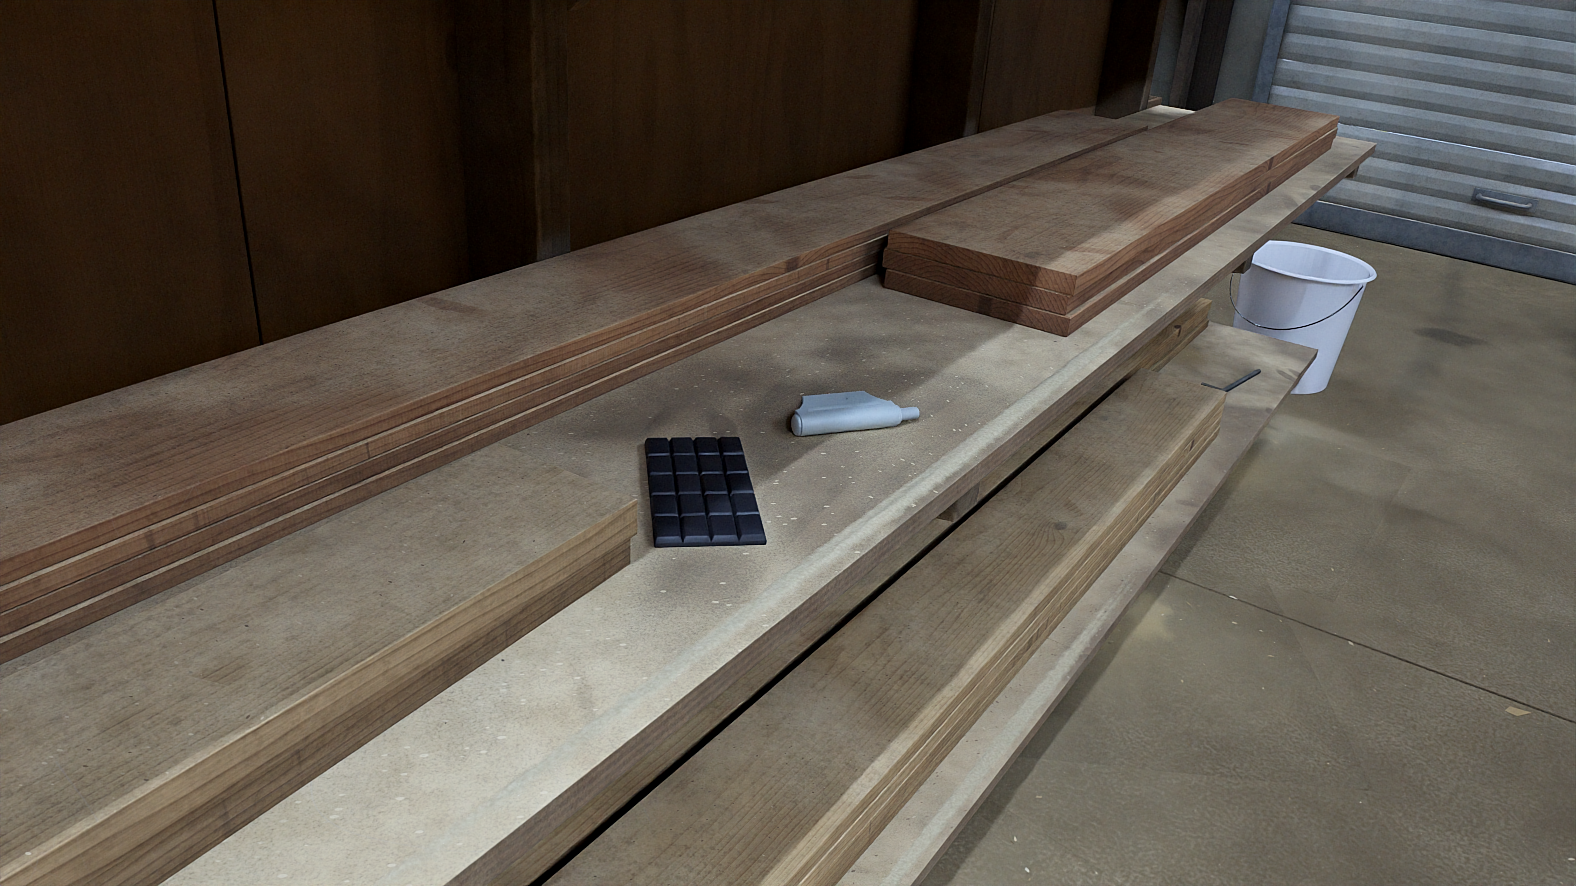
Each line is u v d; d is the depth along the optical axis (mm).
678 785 918
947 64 1493
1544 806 1291
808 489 706
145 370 767
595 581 593
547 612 564
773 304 963
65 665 443
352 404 656
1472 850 1223
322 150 830
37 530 515
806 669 1065
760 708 1010
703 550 635
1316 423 2251
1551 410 2403
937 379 878
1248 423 1833
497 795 456
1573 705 1469
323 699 446
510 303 822
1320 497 1963
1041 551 1284
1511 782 1327
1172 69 3860
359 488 651
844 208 1122
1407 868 1195
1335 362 2386
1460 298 3102
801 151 1362
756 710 1007
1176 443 1566
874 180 1237
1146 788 1285
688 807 897
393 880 414
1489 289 3206
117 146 706
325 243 856
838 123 1411
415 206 916
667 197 1179
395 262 917
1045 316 984
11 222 667
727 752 956
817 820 893
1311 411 2304
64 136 677
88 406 631
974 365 909
